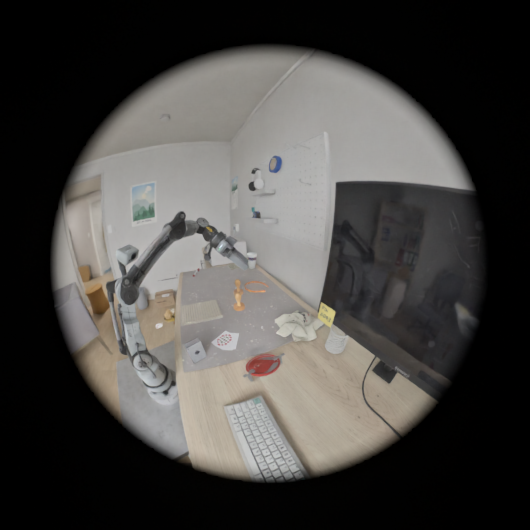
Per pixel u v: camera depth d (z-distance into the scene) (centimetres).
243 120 116.5
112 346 87.8
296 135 64.4
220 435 19.0
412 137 19.9
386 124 24.7
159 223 169.6
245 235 162.2
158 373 27.9
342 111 35.8
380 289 22.1
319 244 66.0
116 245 141.4
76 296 54.6
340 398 28.8
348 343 50.1
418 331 14.5
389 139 26.7
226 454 14.3
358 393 28.7
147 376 24.5
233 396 31.4
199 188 181.7
